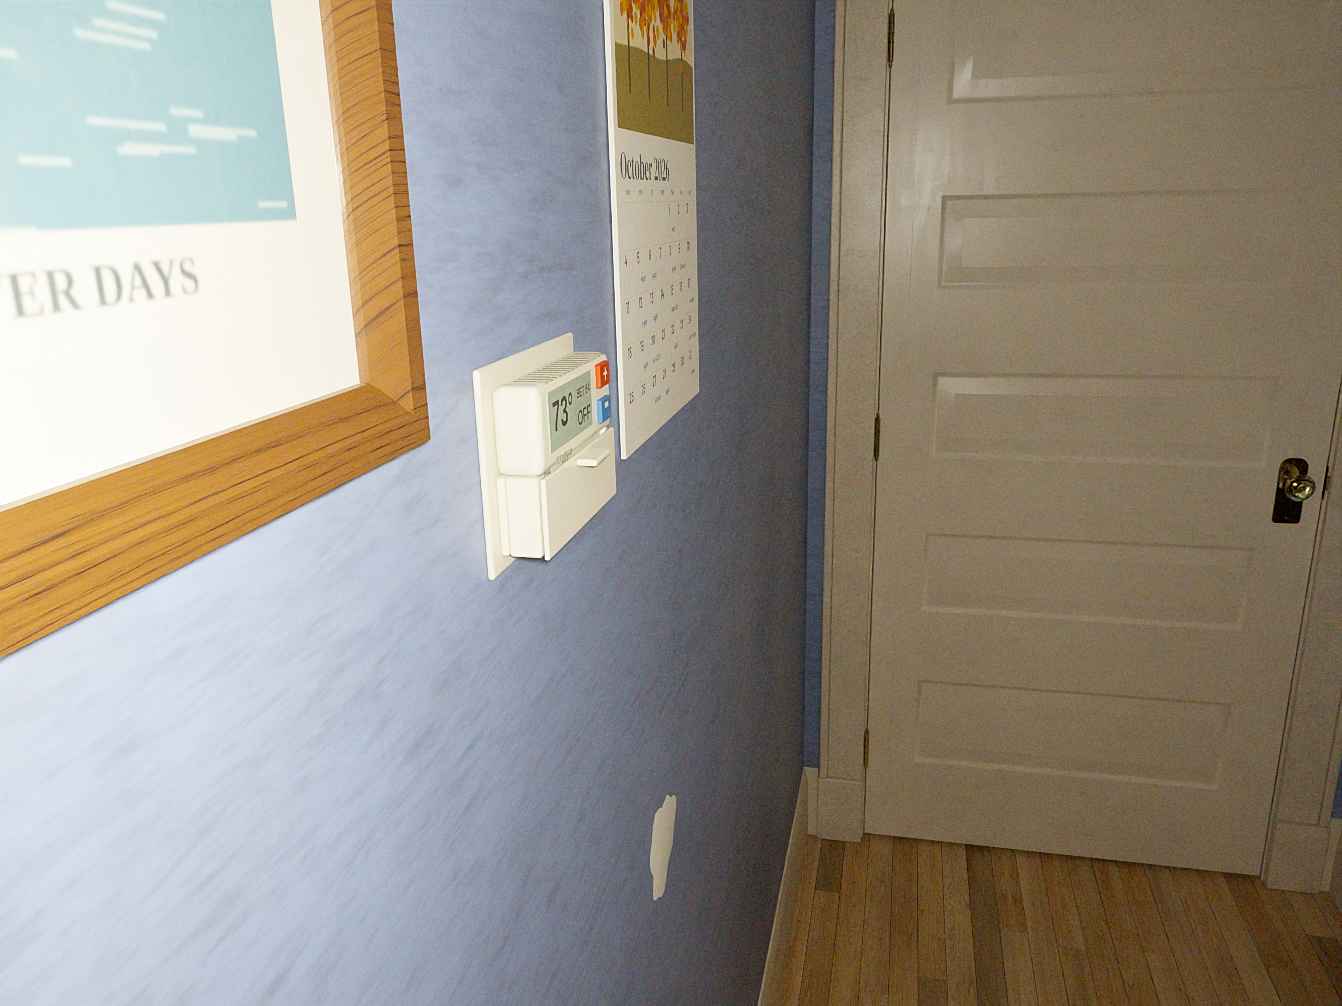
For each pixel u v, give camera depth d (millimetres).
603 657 751
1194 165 1984
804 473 2238
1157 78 1960
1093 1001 2021
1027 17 1977
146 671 292
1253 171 1964
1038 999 2030
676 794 1031
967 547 2297
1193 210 2008
